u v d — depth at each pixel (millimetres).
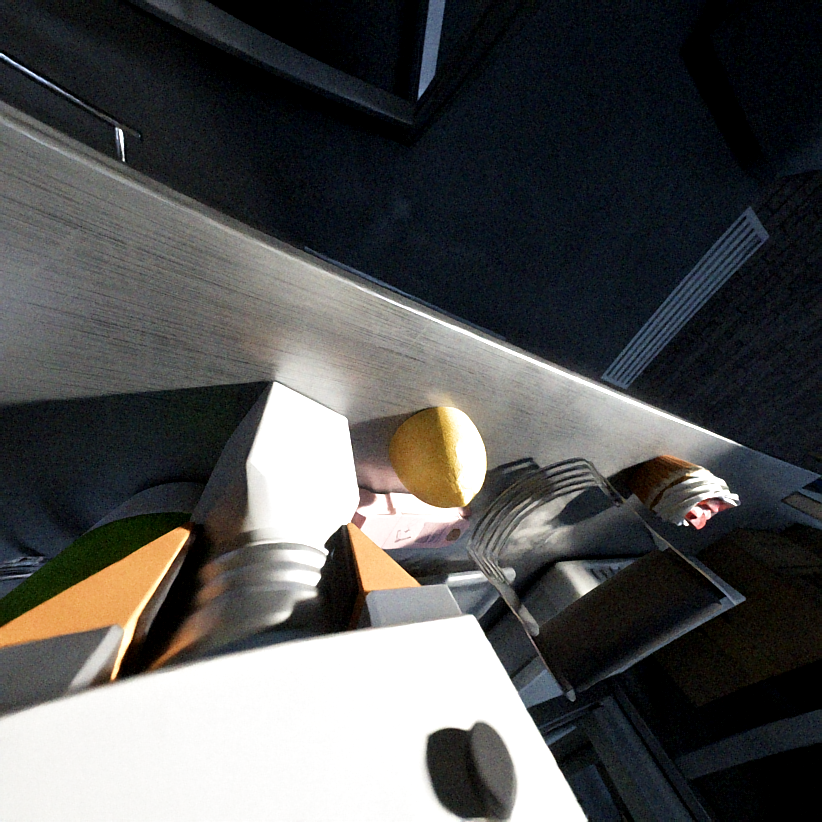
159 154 674
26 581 95
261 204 764
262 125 694
